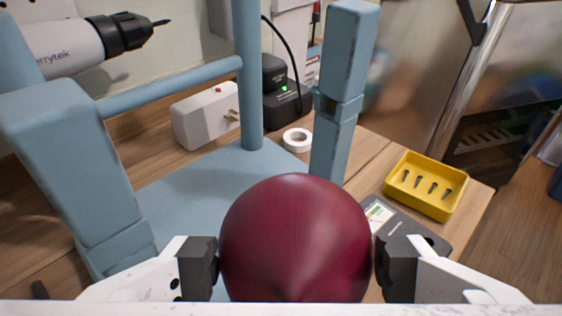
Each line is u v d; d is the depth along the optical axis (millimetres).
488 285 76
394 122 1384
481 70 961
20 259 323
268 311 59
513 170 1465
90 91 420
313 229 98
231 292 107
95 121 124
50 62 285
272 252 95
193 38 499
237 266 102
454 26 992
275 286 90
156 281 90
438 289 86
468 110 1072
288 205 102
